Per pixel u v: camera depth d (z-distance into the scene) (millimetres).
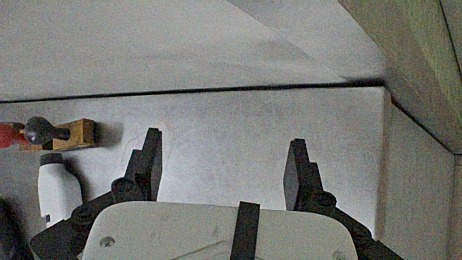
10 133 491
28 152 569
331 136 331
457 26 621
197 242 145
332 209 186
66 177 479
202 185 394
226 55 287
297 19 202
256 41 249
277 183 353
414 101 383
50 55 317
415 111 439
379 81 317
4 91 533
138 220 152
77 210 176
